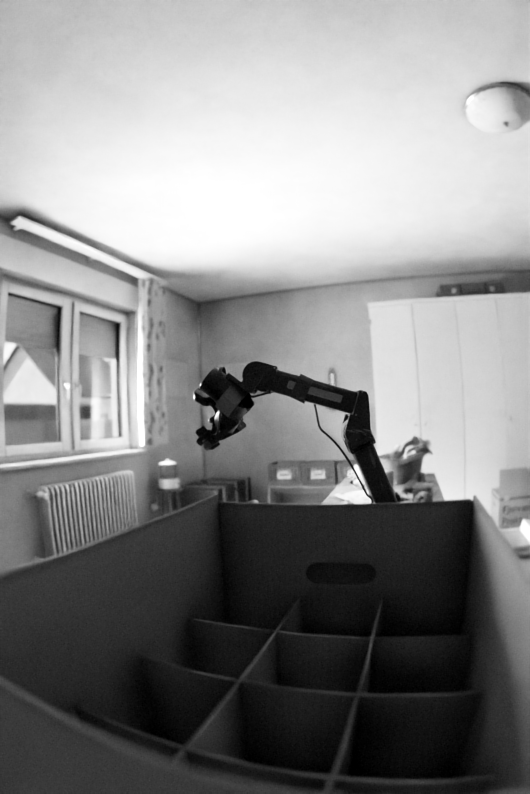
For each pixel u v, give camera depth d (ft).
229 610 1.839
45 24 3.007
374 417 14.280
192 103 5.165
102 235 9.622
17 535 7.713
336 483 13.656
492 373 11.180
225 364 16.296
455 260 12.151
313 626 1.697
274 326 15.691
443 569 1.521
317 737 0.946
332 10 3.337
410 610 1.552
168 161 6.744
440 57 3.914
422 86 4.610
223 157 6.779
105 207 8.196
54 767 0.337
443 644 1.163
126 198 7.939
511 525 9.537
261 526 1.808
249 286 15.010
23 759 0.353
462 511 1.516
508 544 0.890
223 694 1.059
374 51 4.014
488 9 2.813
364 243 11.097
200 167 7.064
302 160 6.963
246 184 7.829
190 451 15.510
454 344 11.623
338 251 11.741
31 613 0.821
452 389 11.583
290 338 15.458
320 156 6.816
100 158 6.308
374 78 4.581
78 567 1.017
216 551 1.823
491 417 11.132
